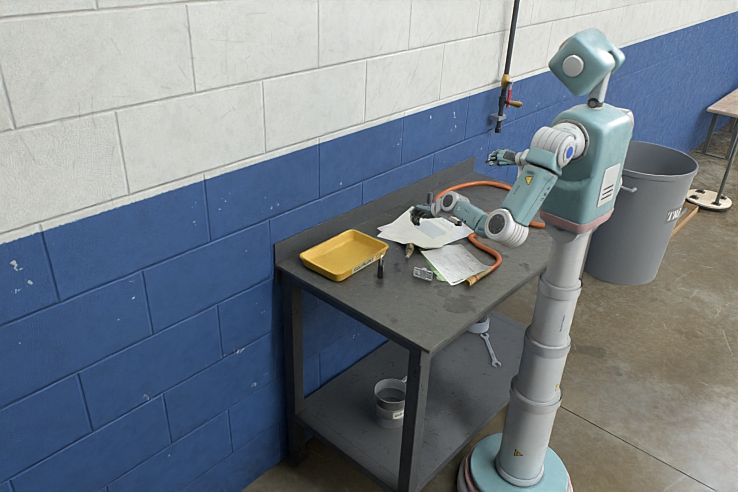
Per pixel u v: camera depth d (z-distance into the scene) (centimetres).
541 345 177.3
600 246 341.2
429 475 193.0
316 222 194.3
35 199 125.0
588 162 145.9
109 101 129.5
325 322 217.3
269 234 180.1
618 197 322.6
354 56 180.7
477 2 218.5
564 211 154.0
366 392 225.0
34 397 140.7
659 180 309.4
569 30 281.8
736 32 524.5
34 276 130.6
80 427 153.4
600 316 317.2
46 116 120.9
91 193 133.7
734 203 452.5
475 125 247.8
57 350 140.9
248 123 159.6
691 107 498.9
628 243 331.5
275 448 221.4
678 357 289.9
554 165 139.5
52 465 151.1
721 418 255.3
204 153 152.5
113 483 168.3
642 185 313.3
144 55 131.7
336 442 203.4
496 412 220.6
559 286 168.1
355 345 237.9
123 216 141.6
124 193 139.7
